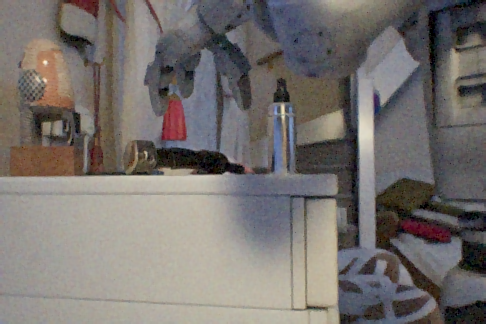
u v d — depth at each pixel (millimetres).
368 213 2413
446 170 470
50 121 683
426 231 2750
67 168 646
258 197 531
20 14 1026
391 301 1133
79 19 1167
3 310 599
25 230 594
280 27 322
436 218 2876
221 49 519
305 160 3553
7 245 599
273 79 3857
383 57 2848
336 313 714
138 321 559
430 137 476
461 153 451
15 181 598
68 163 646
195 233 546
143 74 1362
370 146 2419
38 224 591
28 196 595
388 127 3653
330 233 515
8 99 984
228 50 518
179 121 1487
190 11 500
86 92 1302
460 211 2942
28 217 594
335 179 513
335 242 516
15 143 1004
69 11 1144
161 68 558
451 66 449
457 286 472
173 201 553
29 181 594
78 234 578
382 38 2852
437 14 462
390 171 3421
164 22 1460
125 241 565
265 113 3864
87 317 573
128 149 668
